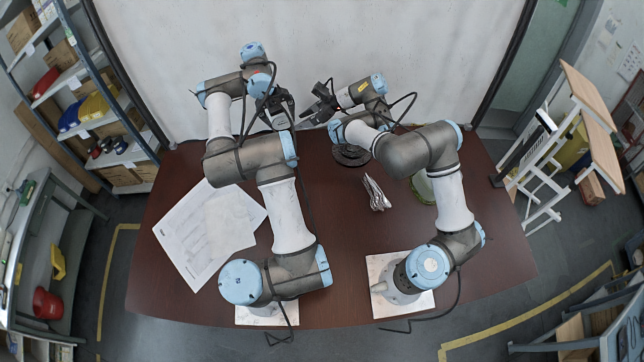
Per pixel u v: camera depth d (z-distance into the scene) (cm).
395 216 68.6
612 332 29.6
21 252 52.6
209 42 54.7
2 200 52.8
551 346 61.5
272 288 39.4
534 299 108.4
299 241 40.7
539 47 114.9
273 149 38.9
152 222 67.6
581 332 70.7
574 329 74.0
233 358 101.3
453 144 39.7
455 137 39.5
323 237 65.4
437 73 69.8
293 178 41.8
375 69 69.8
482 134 194.3
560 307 100.0
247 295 37.0
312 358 103.4
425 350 102.4
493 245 61.4
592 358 51.0
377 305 53.7
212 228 66.7
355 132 50.3
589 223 133.6
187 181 77.0
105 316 103.0
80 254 110.4
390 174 40.6
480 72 68.8
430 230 65.6
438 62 66.1
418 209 69.6
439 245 42.9
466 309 113.0
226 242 64.3
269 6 49.4
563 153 148.8
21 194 68.9
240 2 47.1
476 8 47.9
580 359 51.5
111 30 40.8
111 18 37.8
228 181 39.3
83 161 144.9
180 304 53.3
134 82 59.6
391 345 105.9
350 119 53.5
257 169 38.7
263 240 65.0
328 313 53.8
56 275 91.1
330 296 56.2
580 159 153.4
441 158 39.9
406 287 43.4
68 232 119.3
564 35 97.2
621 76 89.5
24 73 61.0
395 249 62.9
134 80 58.8
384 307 53.3
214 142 39.4
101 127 121.3
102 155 122.6
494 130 198.4
